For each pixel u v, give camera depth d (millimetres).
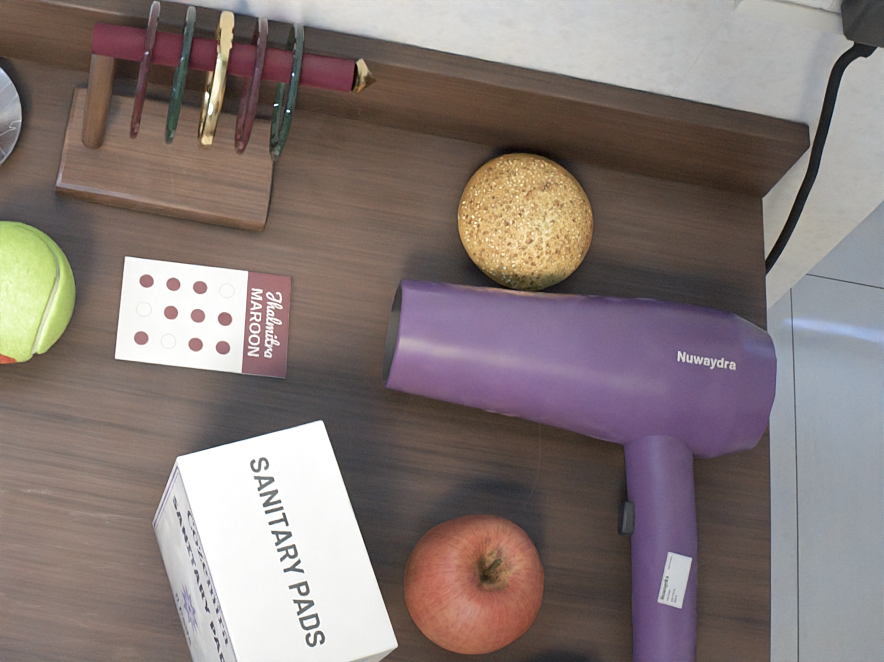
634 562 706
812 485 1591
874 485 1594
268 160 811
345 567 622
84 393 759
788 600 1531
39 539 724
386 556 727
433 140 836
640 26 744
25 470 739
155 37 721
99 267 791
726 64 757
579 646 710
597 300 732
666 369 703
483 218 784
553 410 721
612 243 812
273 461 642
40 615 707
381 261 800
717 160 805
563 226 776
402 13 773
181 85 838
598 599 721
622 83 789
